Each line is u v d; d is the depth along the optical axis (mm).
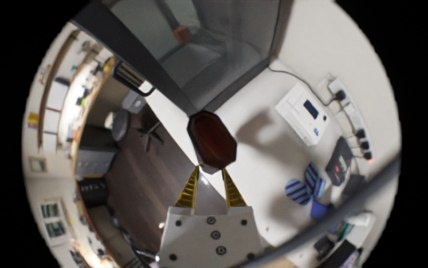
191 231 76
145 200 1292
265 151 325
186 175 1192
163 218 1214
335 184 223
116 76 107
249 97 349
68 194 722
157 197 1251
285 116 307
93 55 423
